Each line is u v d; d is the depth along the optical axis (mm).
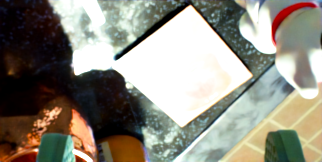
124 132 586
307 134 2140
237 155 2112
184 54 534
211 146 632
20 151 436
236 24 539
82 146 458
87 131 475
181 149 623
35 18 481
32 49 499
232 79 568
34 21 482
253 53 566
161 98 562
